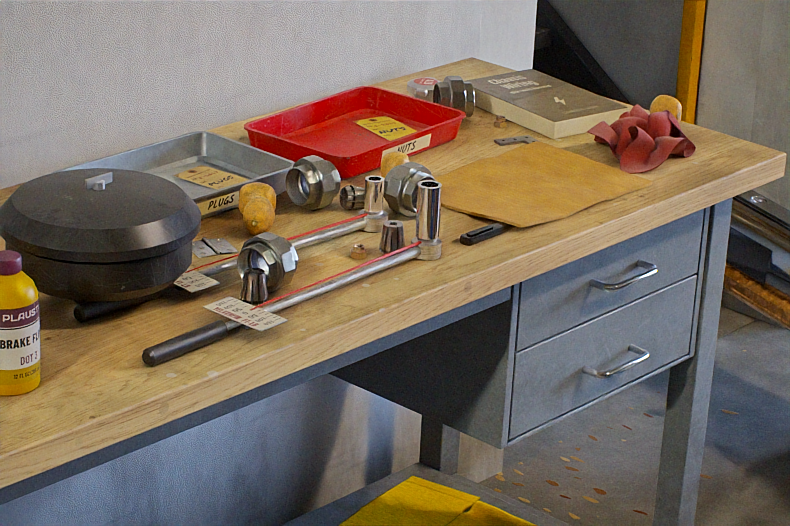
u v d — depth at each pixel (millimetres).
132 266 2387
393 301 2534
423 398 2970
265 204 2691
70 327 2418
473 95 3146
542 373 2913
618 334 3030
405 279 2599
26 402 2233
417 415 3781
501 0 3607
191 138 2947
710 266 3161
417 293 2560
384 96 3174
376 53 3406
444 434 3641
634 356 3081
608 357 3028
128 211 2407
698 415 3269
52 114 2930
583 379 2996
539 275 2837
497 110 3212
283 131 3058
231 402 2451
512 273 2686
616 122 3079
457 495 3572
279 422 3500
